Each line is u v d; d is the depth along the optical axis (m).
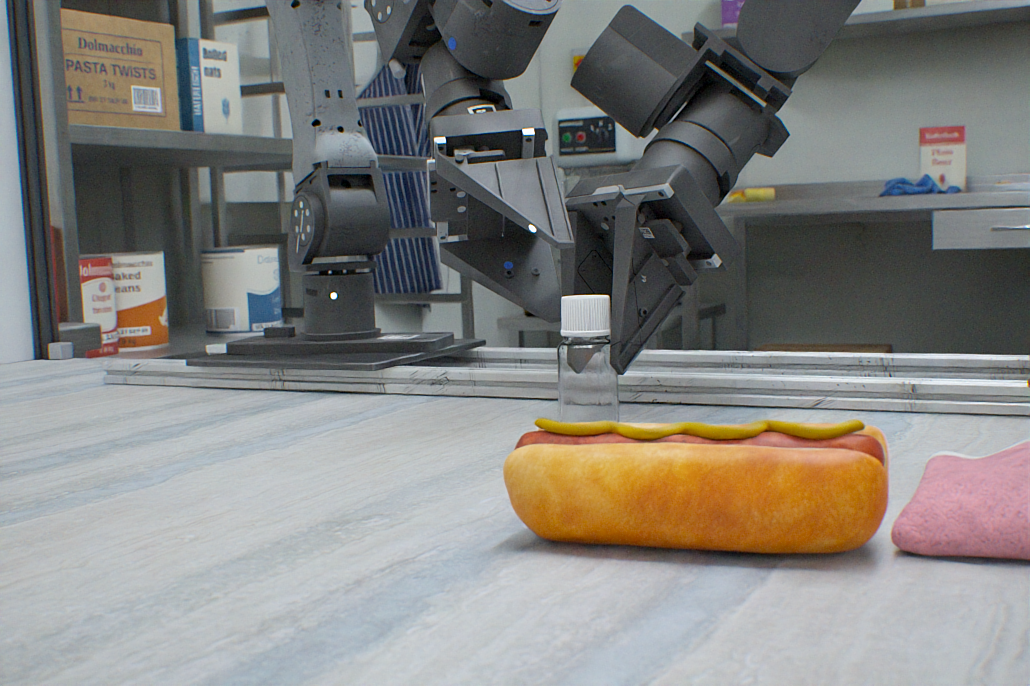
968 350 3.936
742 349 4.156
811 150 4.090
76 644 0.397
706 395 0.842
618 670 0.357
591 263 0.772
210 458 0.715
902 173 3.967
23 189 1.314
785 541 0.451
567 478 0.476
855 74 3.998
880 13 3.657
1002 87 3.804
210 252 2.440
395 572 0.466
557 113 3.901
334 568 0.475
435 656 0.374
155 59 2.187
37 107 1.310
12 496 0.630
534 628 0.396
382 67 3.476
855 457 0.446
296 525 0.546
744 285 4.127
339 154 1.017
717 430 0.476
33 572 0.485
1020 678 0.340
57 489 0.643
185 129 2.458
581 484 0.474
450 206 0.800
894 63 3.940
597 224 0.766
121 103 2.124
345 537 0.522
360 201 1.018
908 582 0.430
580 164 3.890
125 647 0.393
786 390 0.821
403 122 3.502
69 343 1.329
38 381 1.132
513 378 0.907
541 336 4.551
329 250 1.016
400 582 0.453
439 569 0.468
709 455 0.462
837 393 0.806
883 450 0.464
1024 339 3.857
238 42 2.999
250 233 3.051
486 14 0.781
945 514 0.454
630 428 0.491
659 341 3.732
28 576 0.479
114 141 1.994
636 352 0.741
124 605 0.437
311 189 1.022
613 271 0.734
